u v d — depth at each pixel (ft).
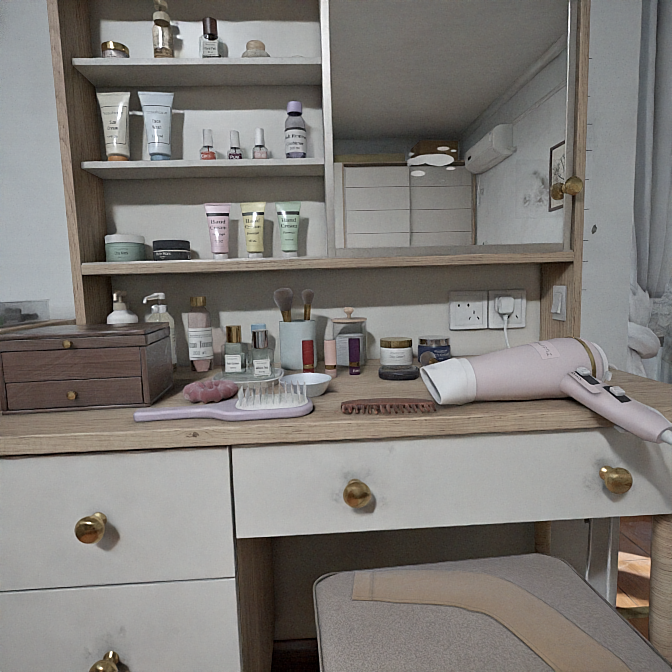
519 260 2.833
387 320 3.237
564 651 1.843
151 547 1.873
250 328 3.190
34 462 1.809
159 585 1.893
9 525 1.831
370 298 3.213
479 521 1.940
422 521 1.926
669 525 2.108
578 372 1.919
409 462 1.894
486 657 1.841
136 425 1.844
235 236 3.116
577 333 2.905
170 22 2.947
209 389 2.157
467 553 3.523
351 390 2.332
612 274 3.344
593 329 3.381
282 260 2.754
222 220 2.937
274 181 3.090
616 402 1.744
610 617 2.064
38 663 1.902
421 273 3.213
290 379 2.373
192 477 1.850
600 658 1.810
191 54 2.975
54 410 2.073
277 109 3.041
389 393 2.246
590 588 2.275
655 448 1.947
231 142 2.896
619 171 3.264
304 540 3.439
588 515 1.964
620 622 2.040
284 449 1.859
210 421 1.869
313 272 3.172
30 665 1.901
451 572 2.383
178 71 2.786
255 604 2.430
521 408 1.924
